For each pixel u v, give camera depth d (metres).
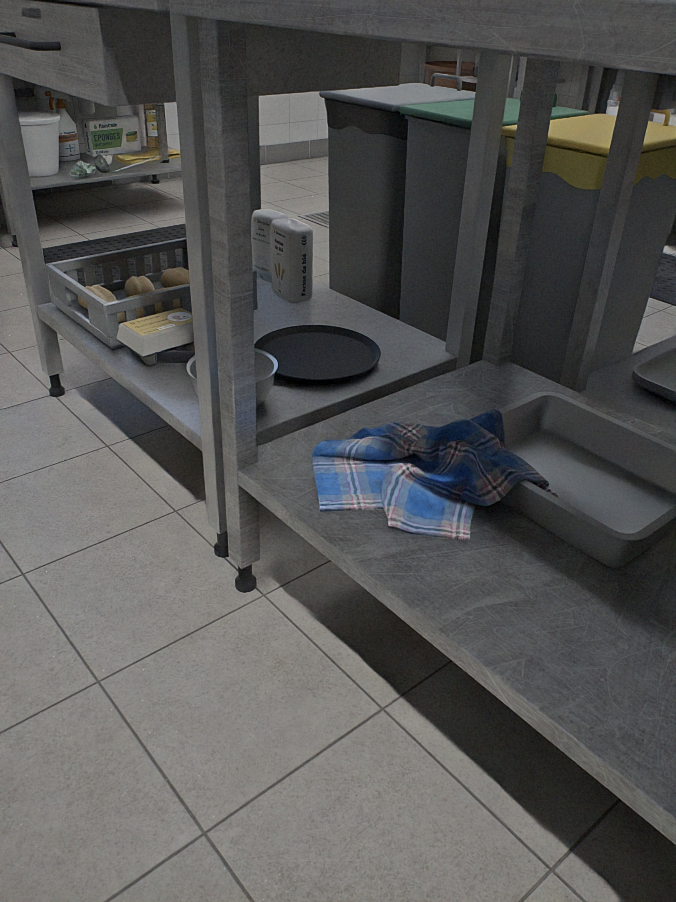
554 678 0.827
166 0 0.866
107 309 1.483
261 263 1.885
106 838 0.924
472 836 0.942
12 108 1.516
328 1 0.652
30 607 1.249
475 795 0.989
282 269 1.763
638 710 0.794
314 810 0.964
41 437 1.696
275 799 0.975
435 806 0.974
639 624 0.901
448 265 1.876
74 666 1.148
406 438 1.142
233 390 1.078
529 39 0.520
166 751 1.029
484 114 1.324
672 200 1.695
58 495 1.514
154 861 0.902
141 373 1.454
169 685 1.124
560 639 0.876
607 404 1.485
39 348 1.798
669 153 1.573
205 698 1.106
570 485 1.141
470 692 1.132
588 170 1.495
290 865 0.904
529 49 0.522
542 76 1.216
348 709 1.098
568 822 0.962
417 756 1.036
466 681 1.149
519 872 0.906
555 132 1.567
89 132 3.174
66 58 1.109
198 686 1.124
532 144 1.271
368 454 1.158
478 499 1.063
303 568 1.354
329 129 2.035
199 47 0.934
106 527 1.433
